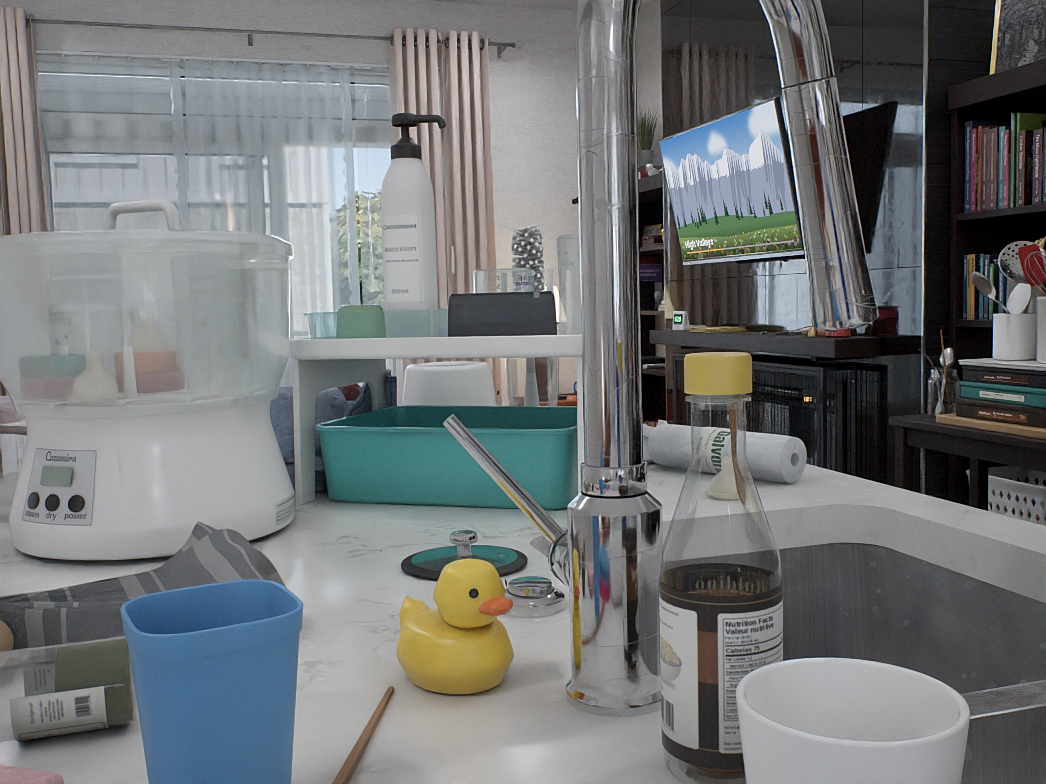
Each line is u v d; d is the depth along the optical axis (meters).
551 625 0.674
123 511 0.859
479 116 5.382
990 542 0.876
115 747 0.505
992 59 2.946
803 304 3.629
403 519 1.016
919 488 3.081
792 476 1.141
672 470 1.257
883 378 3.219
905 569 0.989
